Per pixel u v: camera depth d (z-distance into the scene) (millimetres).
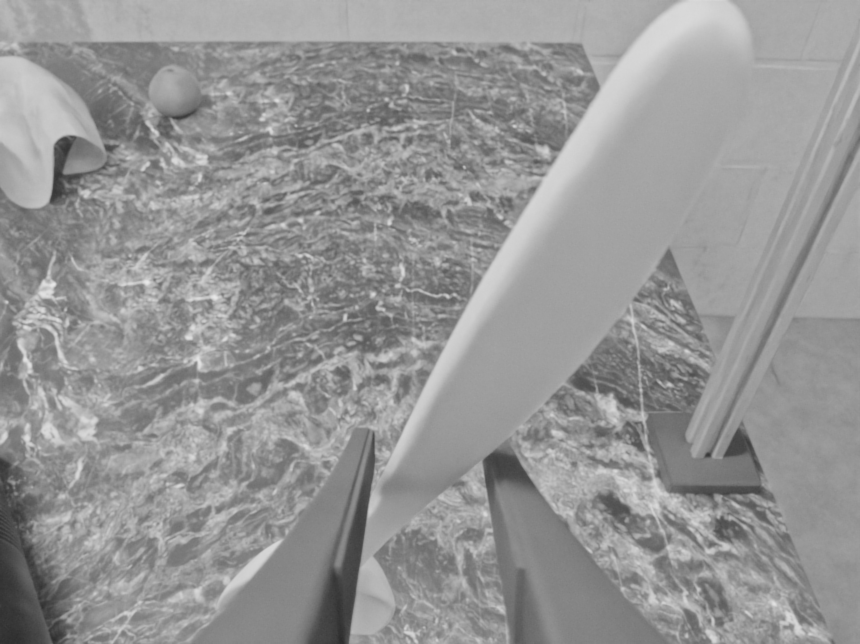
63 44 979
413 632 389
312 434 488
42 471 464
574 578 95
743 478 448
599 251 89
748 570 416
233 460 472
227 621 85
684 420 483
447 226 666
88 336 557
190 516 441
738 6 1164
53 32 1227
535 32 1205
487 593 405
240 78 898
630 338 558
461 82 891
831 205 327
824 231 336
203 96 862
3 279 608
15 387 518
